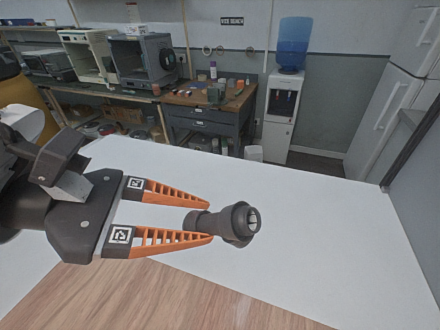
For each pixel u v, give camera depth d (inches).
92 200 7.15
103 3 84.81
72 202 6.79
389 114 52.63
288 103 73.67
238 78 82.14
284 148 80.99
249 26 71.57
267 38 71.47
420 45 42.13
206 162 31.59
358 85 70.88
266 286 17.13
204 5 72.48
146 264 18.70
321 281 17.41
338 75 71.15
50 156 5.17
